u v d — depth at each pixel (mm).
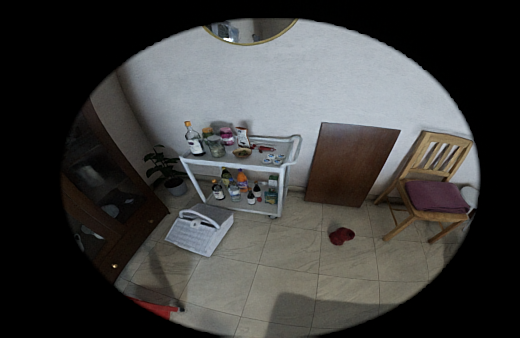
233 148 1193
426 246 1222
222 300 971
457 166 1089
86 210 799
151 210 1289
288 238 1340
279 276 1102
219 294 1001
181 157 1054
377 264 1141
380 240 1299
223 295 997
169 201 1667
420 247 1221
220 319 871
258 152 1146
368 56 785
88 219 812
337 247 1268
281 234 1370
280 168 962
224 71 999
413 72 781
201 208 1355
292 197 1703
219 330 807
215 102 1182
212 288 1032
